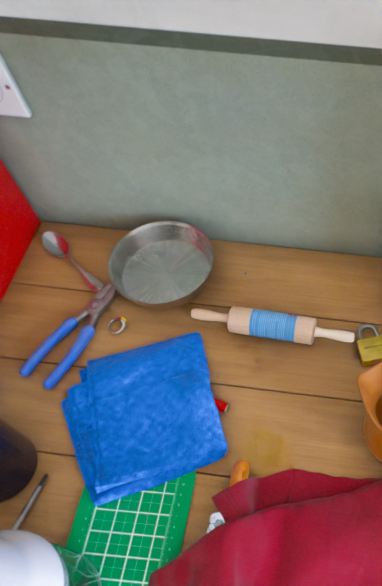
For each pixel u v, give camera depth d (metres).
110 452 0.655
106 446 0.659
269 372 0.730
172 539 0.623
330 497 0.631
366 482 0.657
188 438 0.665
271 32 0.548
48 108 0.667
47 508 0.643
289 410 0.704
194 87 0.614
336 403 0.709
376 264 0.819
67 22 0.567
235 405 0.707
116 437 0.666
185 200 0.777
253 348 0.748
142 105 0.645
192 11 0.541
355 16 0.524
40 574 0.481
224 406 0.690
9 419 0.696
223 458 0.673
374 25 0.529
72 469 0.665
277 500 0.645
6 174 0.760
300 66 0.575
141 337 0.755
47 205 0.826
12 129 0.704
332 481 0.657
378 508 0.613
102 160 0.731
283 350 0.747
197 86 0.613
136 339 0.754
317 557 0.584
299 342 0.735
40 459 0.671
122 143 0.700
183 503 0.643
